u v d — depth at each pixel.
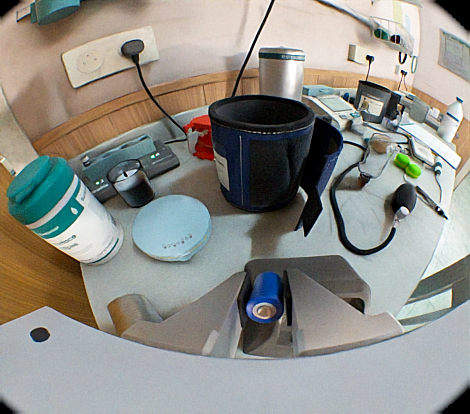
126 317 0.128
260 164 0.174
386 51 0.445
